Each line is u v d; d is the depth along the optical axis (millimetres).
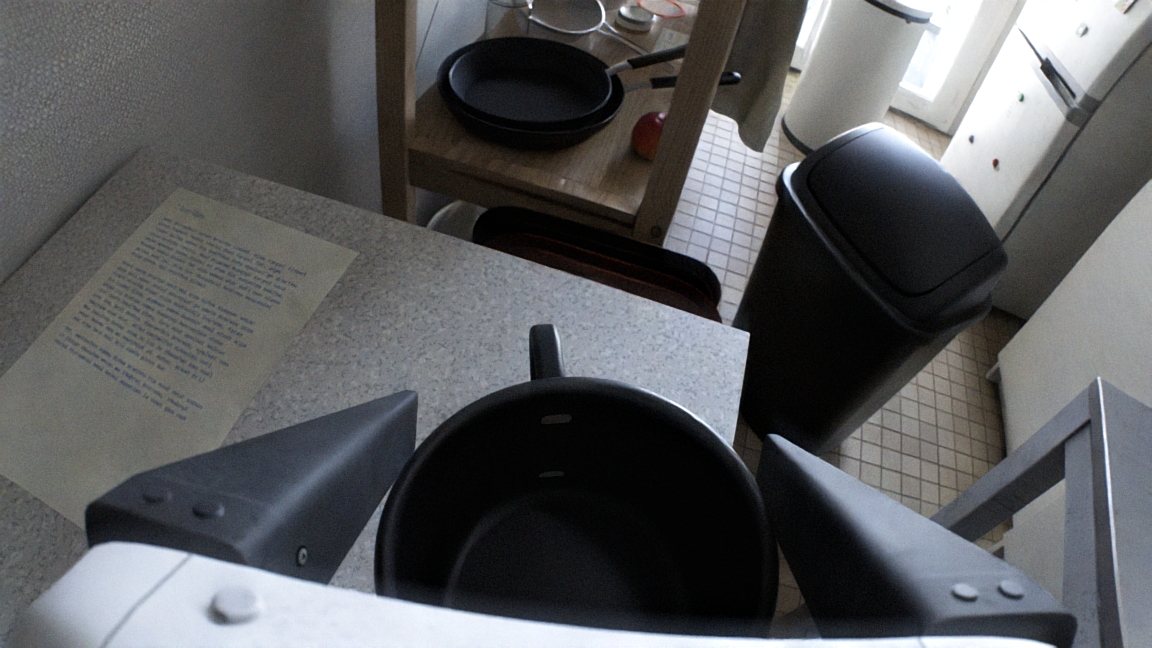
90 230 387
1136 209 998
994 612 74
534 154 892
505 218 813
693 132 725
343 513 112
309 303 380
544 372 176
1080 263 1154
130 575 59
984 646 63
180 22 442
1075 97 1165
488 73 992
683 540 194
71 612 52
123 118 421
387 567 130
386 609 64
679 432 159
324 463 107
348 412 137
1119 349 967
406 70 771
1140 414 422
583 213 872
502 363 376
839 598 103
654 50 1153
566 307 409
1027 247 1465
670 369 392
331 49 704
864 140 978
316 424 126
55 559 251
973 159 1658
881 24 1584
